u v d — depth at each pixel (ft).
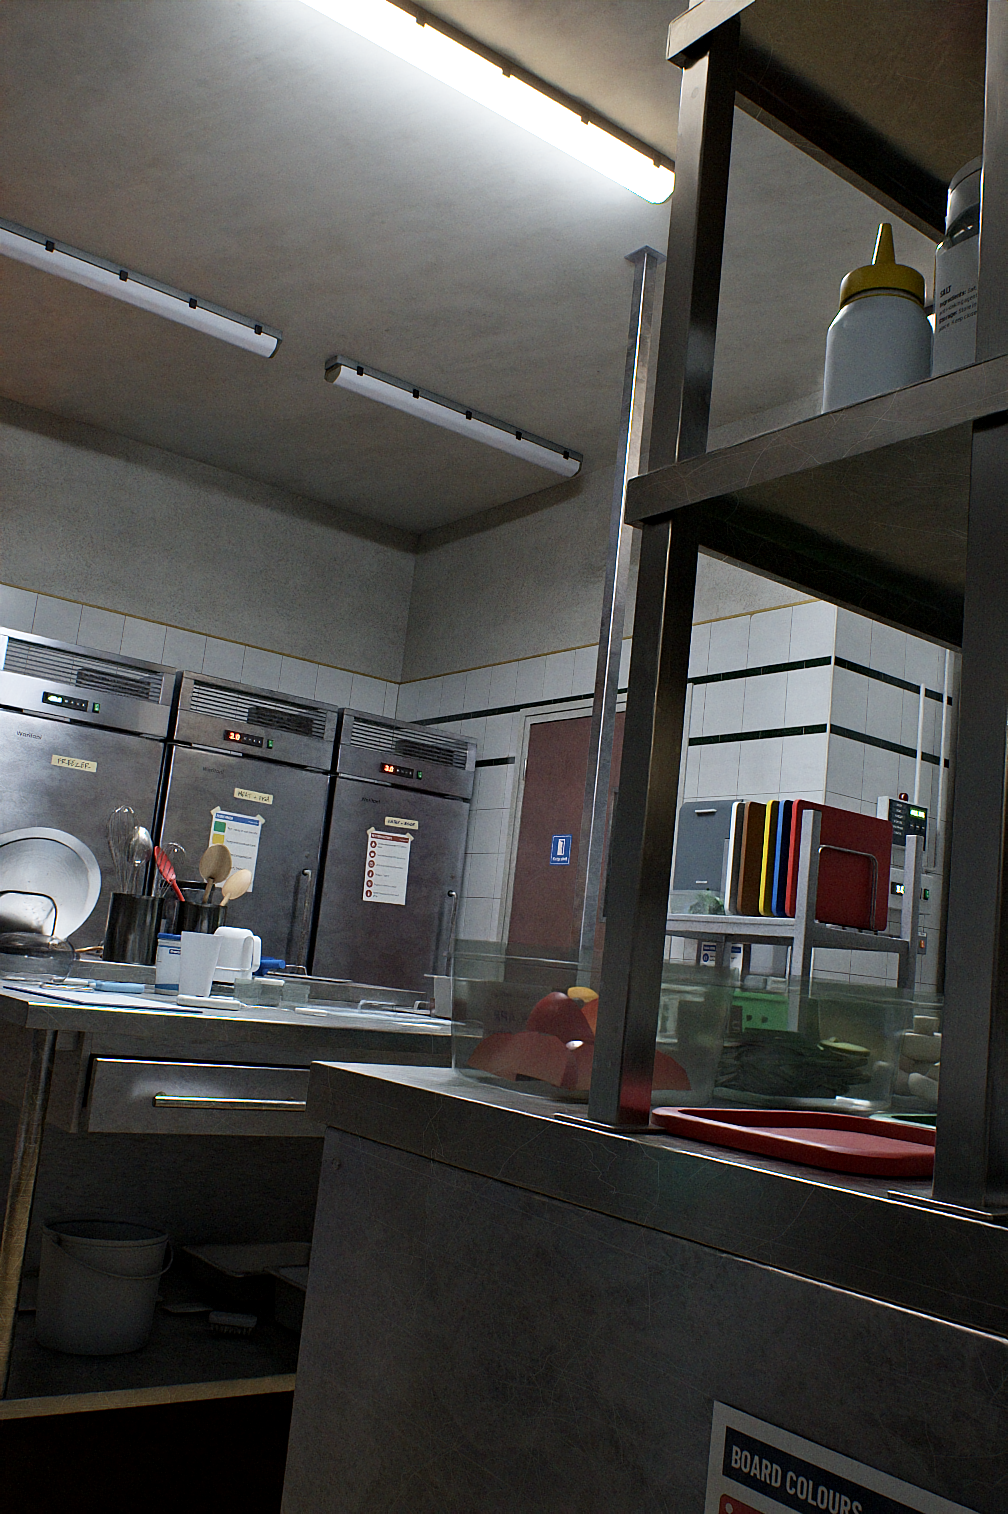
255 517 20.820
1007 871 1.799
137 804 16.340
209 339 16.091
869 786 15.047
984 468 1.926
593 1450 2.121
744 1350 1.914
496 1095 2.692
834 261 12.920
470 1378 2.395
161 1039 7.126
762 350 14.892
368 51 10.593
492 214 12.764
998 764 1.821
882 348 2.633
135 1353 7.538
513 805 19.012
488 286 14.143
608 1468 2.087
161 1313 8.410
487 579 20.716
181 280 14.693
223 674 20.295
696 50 2.662
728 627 16.217
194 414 18.468
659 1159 2.119
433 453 18.988
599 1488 2.094
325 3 9.656
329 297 14.745
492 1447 2.313
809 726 14.898
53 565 18.820
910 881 11.452
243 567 20.640
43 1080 6.788
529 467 19.130
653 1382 2.043
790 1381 1.840
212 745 16.997
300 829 17.690
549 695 18.859
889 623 2.994
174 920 10.365
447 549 21.829
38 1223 9.233
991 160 2.012
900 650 15.561
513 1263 2.358
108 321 15.874
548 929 17.935
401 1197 2.665
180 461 20.105
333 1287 2.804
